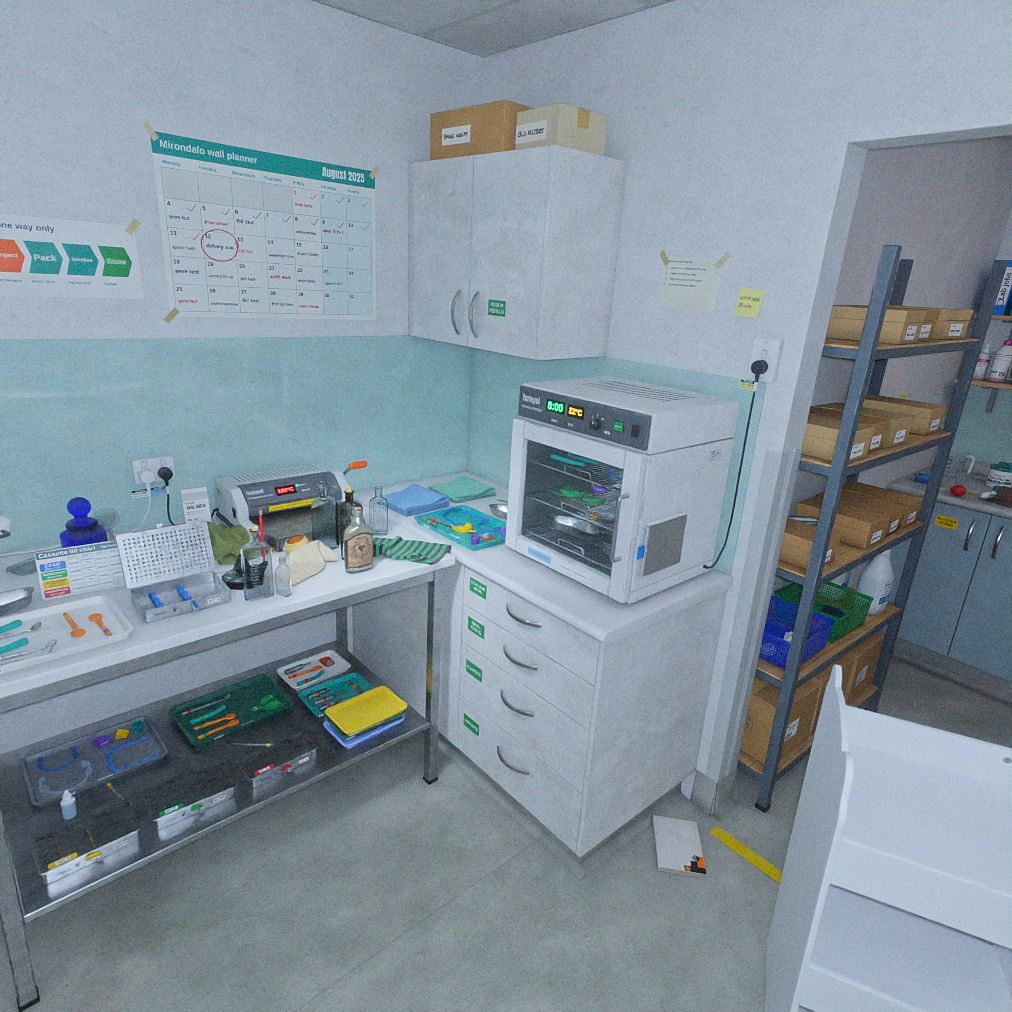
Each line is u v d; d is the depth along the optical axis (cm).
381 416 268.0
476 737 230.4
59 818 187.7
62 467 201.5
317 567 198.7
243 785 201.4
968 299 323.1
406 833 220.6
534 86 237.8
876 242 244.1
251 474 233.2
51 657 149.1
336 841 216.3
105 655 152.4
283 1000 170.9
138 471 212.4
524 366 265.5
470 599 218.5
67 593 176.4
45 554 173.5
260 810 226.7
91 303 195.2
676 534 188.3
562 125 200.4
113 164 189.7
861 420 216.6
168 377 213.1
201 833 185.5
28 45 172.6
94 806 191.9
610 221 216.9
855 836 132.7
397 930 189.3
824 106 169.8
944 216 276.2
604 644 174.0
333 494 235.5
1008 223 325.4
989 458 345.9
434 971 179.3
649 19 201.0
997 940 114.8
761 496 199.7
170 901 194.7
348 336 249.0
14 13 169.6
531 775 210.4
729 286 196.0
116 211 193.1
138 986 173.0
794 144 176.4
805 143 174.4
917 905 118.4
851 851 120.1
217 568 196.4
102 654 152.5
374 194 240.9
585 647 181.5
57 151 181.4
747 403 197.5
